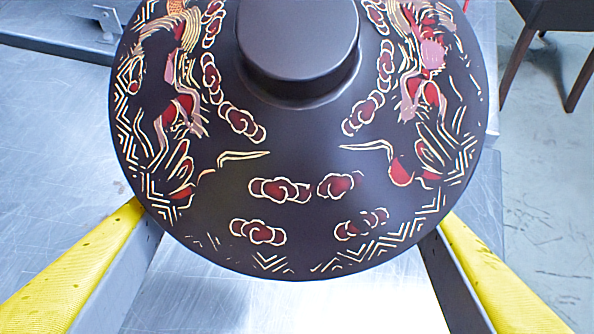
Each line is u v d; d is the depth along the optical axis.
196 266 0.348
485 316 0.072
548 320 0.070
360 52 0.073
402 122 0.077
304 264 0.081
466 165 0.085
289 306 0.330
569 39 1.995
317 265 0.081
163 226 0.084
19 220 0.371
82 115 0.447
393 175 0.079
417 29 0.083
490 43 0.535
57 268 0.076
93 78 0.482
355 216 0.079
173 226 0.083
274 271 0.081
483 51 0.525
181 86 0.079
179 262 0.350
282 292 0.336
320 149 0.073
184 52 0.080
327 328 0.320
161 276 0.342
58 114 0.447
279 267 0.081
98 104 0.457
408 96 0.077
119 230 0.088
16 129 0.434
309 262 0.081
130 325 0.319
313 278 0.081
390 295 0.337
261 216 0.079
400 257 0.356
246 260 0.081
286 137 0.073
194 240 0.082
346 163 0.075
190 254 0.354
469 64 0.089
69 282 0.073
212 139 0.076
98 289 0.073
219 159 0.077
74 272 0.076
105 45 0.518
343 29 0.064
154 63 0.085
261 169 0.075
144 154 0.085
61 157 0.413
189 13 0.084
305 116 0.071
